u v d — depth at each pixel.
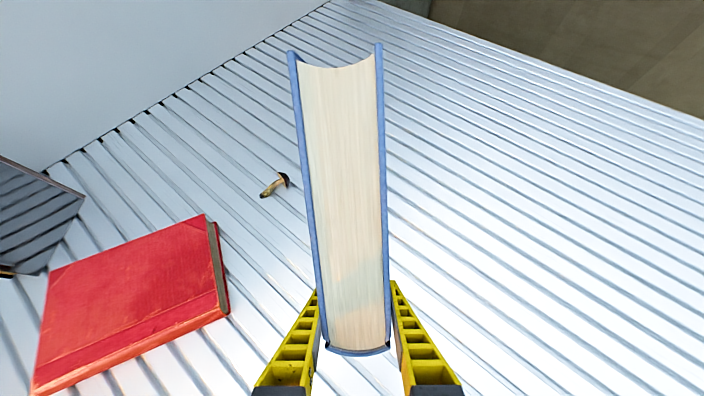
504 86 0.631
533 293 0.389
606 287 0.392
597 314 0.374
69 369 0.317
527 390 0.330
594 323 0.375
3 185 0.370
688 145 0.534
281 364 0.107
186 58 0.611
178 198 0.480
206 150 0.538
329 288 0.134
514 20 1.483
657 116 0.574
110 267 0.381
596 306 0.379
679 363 0.343
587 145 0.534
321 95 0.107
